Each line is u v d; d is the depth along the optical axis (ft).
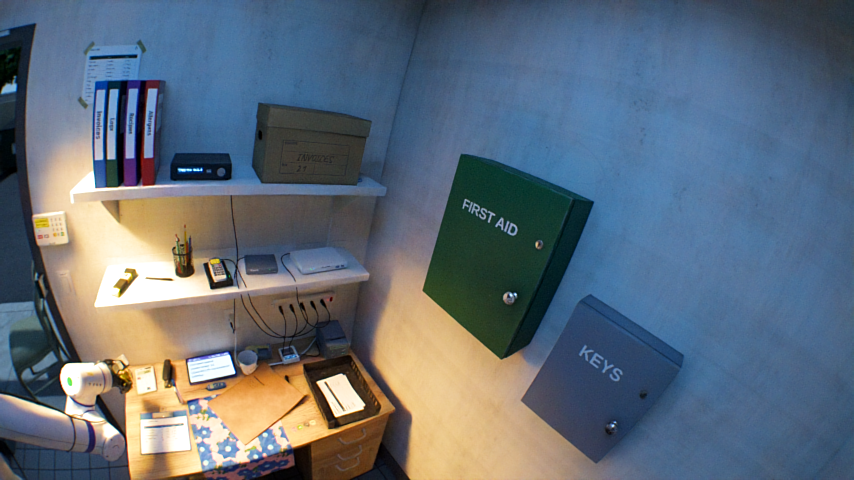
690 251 1.751
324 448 3.741
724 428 1.396
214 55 2.472
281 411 3.577
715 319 1.587
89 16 1.218
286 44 2.931
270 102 3.170
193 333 3.674
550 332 2.722
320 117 2.909
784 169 1.109
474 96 3.215
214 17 2.242
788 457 0.838
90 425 1.212
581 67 2.253
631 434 2.041
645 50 1.788
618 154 2.136
